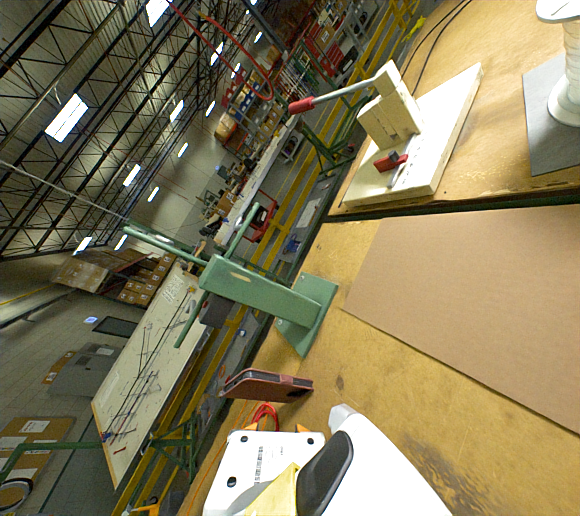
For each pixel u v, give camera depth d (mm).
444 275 271
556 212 214
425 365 242
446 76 480
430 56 584
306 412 341
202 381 2380
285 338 485
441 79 490
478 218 271
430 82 521
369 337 316
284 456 137
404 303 295
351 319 359
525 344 187
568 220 204
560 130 246
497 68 371
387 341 291
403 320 285
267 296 351
